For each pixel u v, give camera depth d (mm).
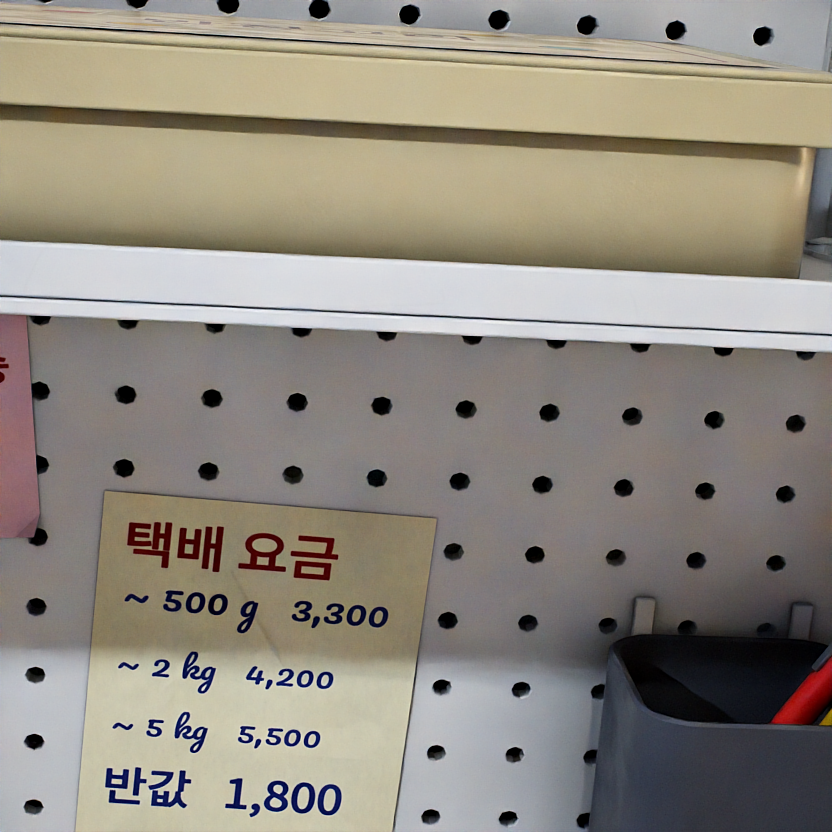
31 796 563
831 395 541
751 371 537
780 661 560
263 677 556
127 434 530
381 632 554
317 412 532
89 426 529
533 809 576
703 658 558
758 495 549
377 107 351
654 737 497
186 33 361
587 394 536
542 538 549
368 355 528
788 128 359
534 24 503
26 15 394
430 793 572
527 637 558
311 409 532
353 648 555
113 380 525
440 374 531
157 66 344
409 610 552
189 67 345
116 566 542
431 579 550
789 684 563
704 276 358
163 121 352
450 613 576
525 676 562
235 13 496
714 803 498
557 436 539
